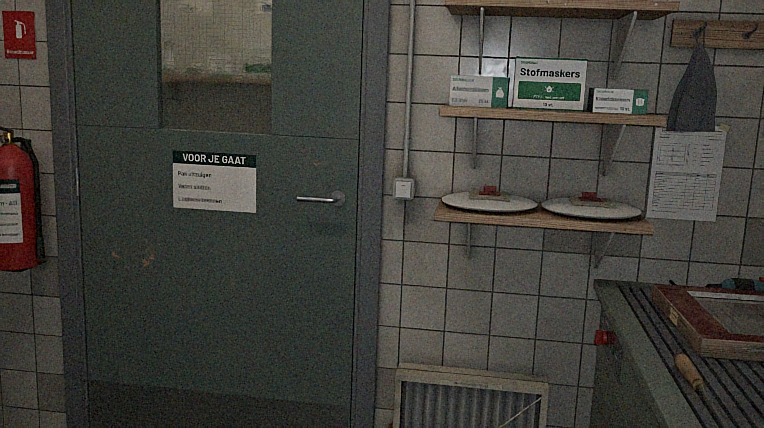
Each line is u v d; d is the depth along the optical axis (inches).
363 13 88.57
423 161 90.40
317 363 97.61
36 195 95.06
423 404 92.37
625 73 84.92
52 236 100.06
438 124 89.29
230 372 99.81
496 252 91.14
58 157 97.03
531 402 89.56
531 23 85.45
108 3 92.71
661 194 86.73
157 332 100.36
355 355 96.32
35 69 95.88
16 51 95.70
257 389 99.68
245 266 96.58
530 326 92.26
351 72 89.69
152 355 101.14
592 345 91.51
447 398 91.63
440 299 93.39
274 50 90.62
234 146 93.72
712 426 48.22
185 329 99.63
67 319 101.39
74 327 101.46
